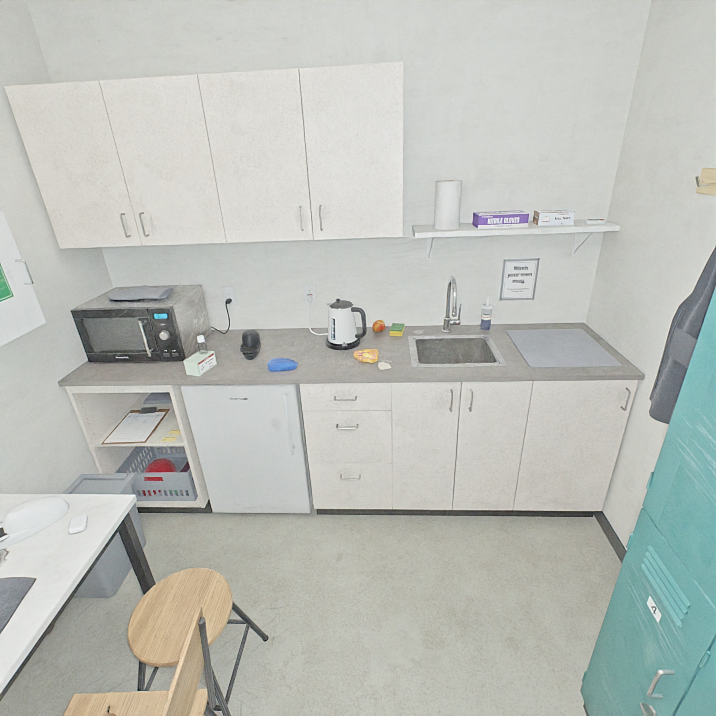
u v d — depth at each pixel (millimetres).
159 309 1985
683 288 1581
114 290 2285
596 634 1735
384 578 2003
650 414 1668
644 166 1807
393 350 2138
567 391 1886
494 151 2016
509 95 1915
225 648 1749
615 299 2050
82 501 1501
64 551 1310
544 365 1918
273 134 1741
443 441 2041
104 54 1929
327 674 1645
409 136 2008
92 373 2050
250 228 1912
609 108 1916
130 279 2396
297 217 1880
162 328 2027
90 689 1634
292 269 2321
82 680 1664
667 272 1670
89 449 2209
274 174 1807
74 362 2112
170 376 1986
